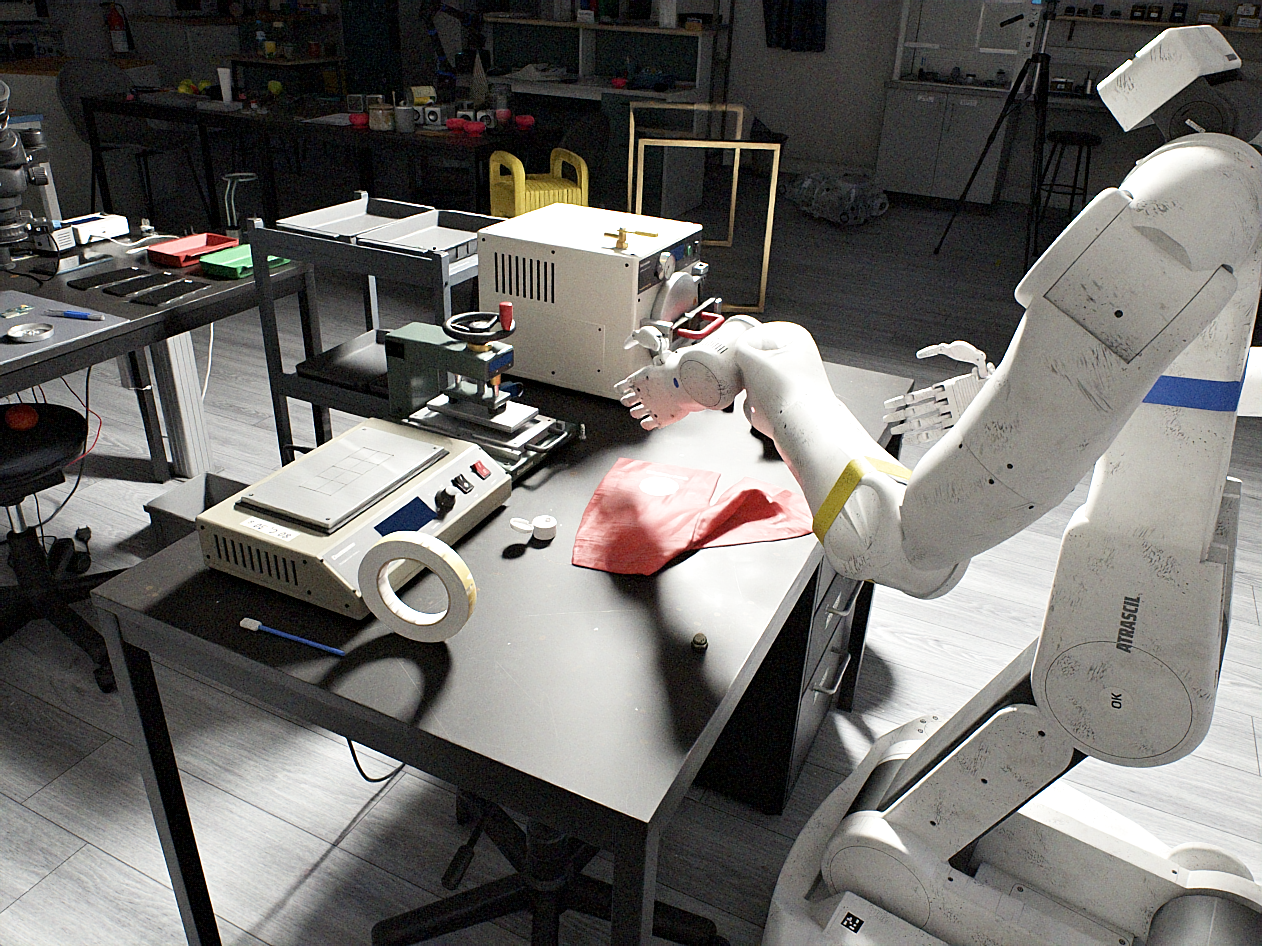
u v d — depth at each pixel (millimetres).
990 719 1013
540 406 1503
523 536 1161
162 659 2041
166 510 2442
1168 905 1092
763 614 1039
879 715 1978
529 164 6635
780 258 5137
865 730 1937
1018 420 650
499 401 1314
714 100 7443
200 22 7318
